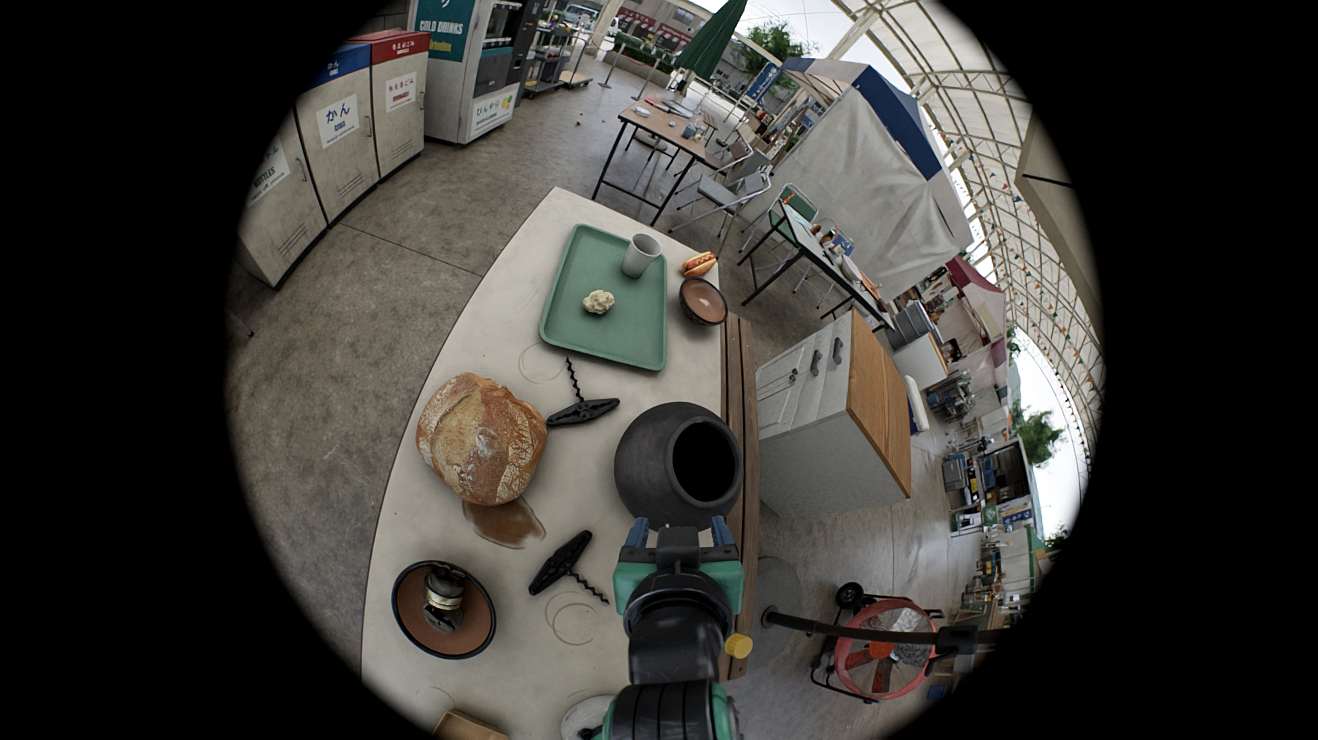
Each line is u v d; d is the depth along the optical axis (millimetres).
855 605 1124
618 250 714
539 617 288
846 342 1114
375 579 190
